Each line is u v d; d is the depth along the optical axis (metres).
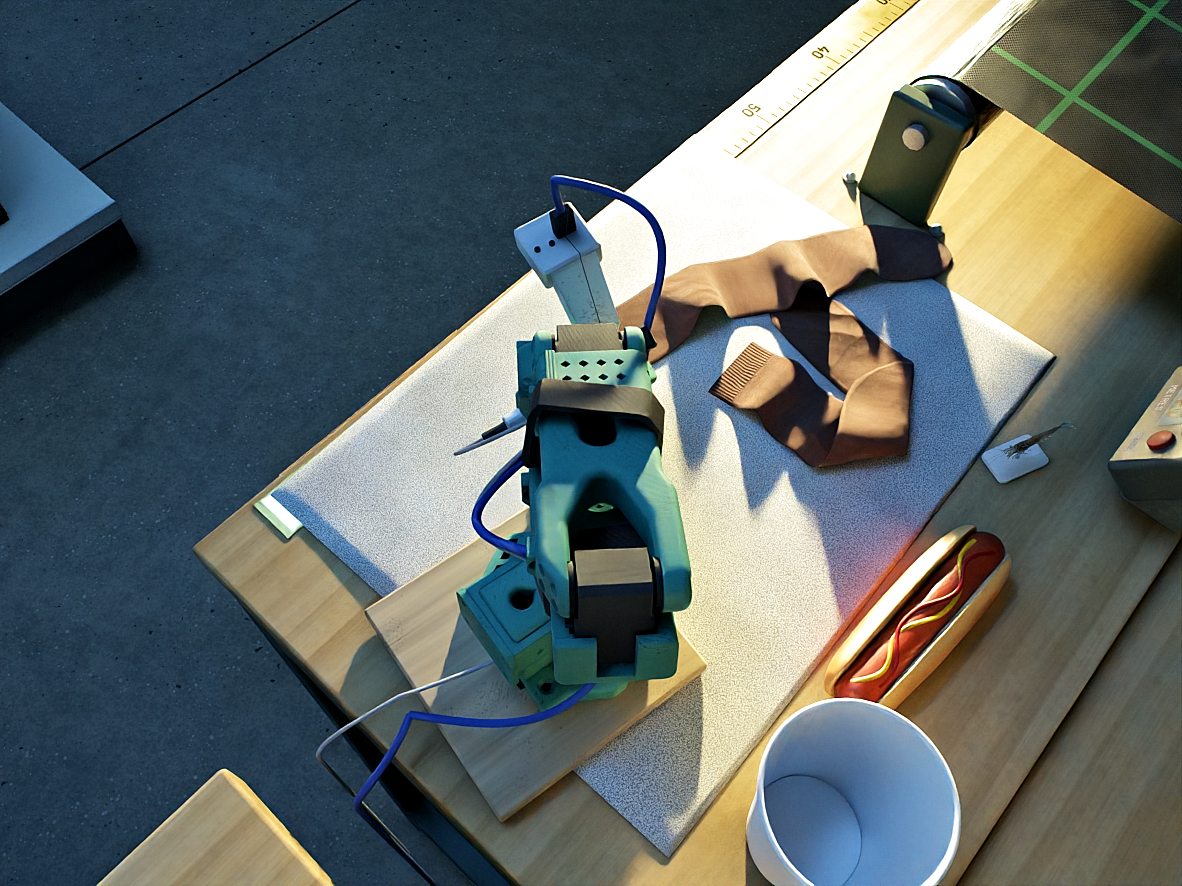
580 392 0.432
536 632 0.498
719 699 0.565
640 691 0.554
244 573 0.597
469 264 1.826
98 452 1.609
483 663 0.532
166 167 1.928
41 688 1.414
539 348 0.465
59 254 1.662
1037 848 0.542
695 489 0.632
